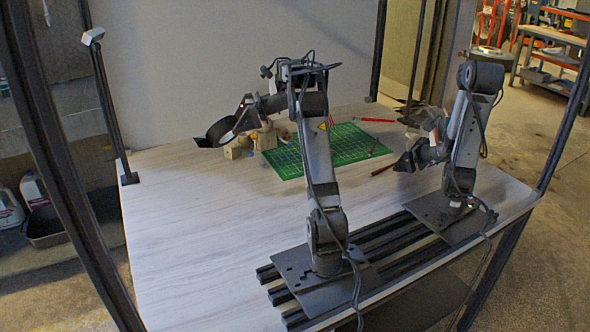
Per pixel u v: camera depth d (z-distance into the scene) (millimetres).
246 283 752
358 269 680
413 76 1376
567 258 1797
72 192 311
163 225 912
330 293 687
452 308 1312
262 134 1218
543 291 1610
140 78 1147
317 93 732
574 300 1535
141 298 705
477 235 876
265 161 1202
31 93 258
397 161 1096
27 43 234
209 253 828
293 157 1221
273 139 1248
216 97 1322
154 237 871
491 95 722
